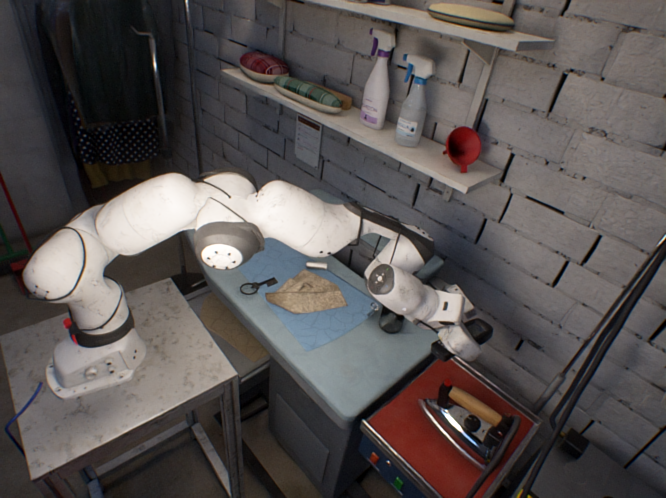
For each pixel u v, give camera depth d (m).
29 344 0.994
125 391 0.926
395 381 1.066
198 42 1.991
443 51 1.083
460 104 1.103
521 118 0.999
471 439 0.914
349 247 1.683
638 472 1.089
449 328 0.877
